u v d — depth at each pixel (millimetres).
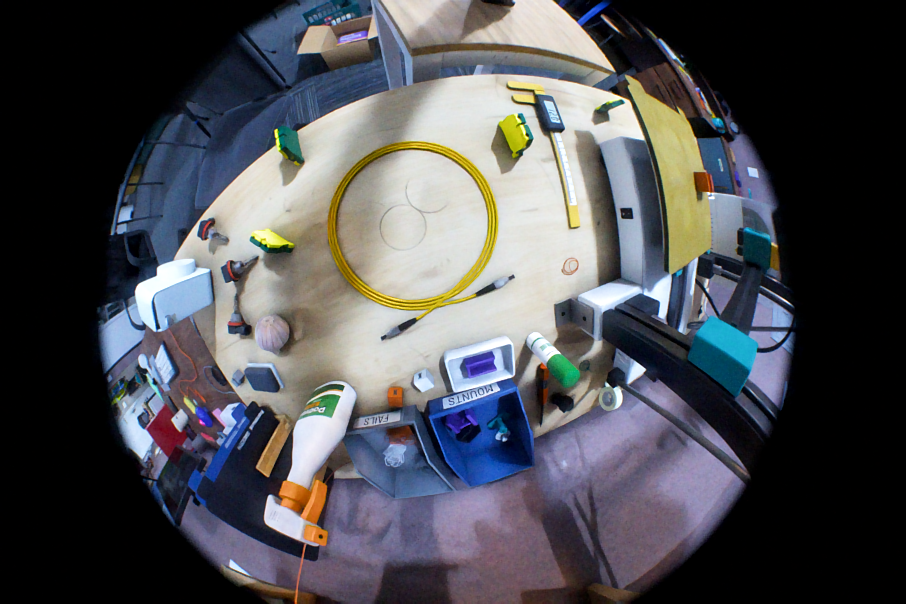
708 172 366
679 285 195
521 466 304
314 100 593
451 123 172
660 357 124
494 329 266
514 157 188
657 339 130
